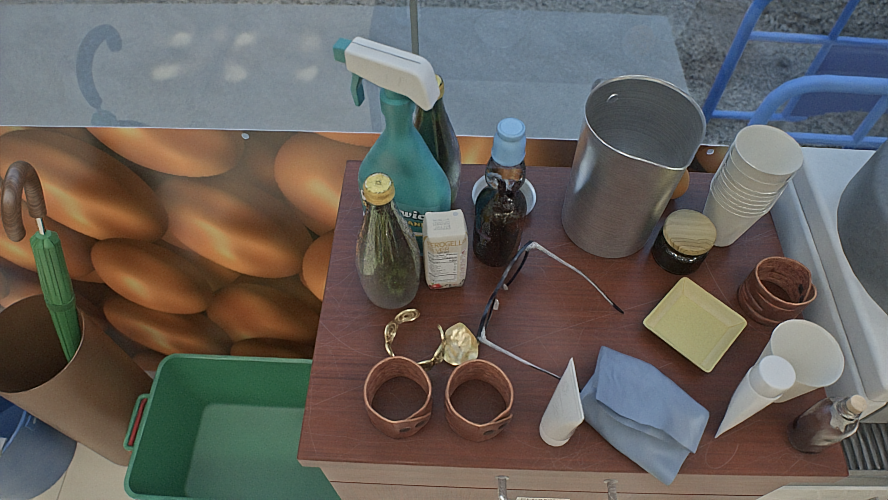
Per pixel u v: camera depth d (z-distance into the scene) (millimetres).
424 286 710
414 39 772
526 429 617
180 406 1329
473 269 723
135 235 1120
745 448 606
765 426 618
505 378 597
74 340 1124
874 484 895
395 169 621
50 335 1213
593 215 679
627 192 624
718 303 677
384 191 544
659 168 581
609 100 667
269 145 939
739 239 748
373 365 655
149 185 1017
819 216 706
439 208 653
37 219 910
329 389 640
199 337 1398
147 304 1300
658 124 682
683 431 578
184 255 1161
